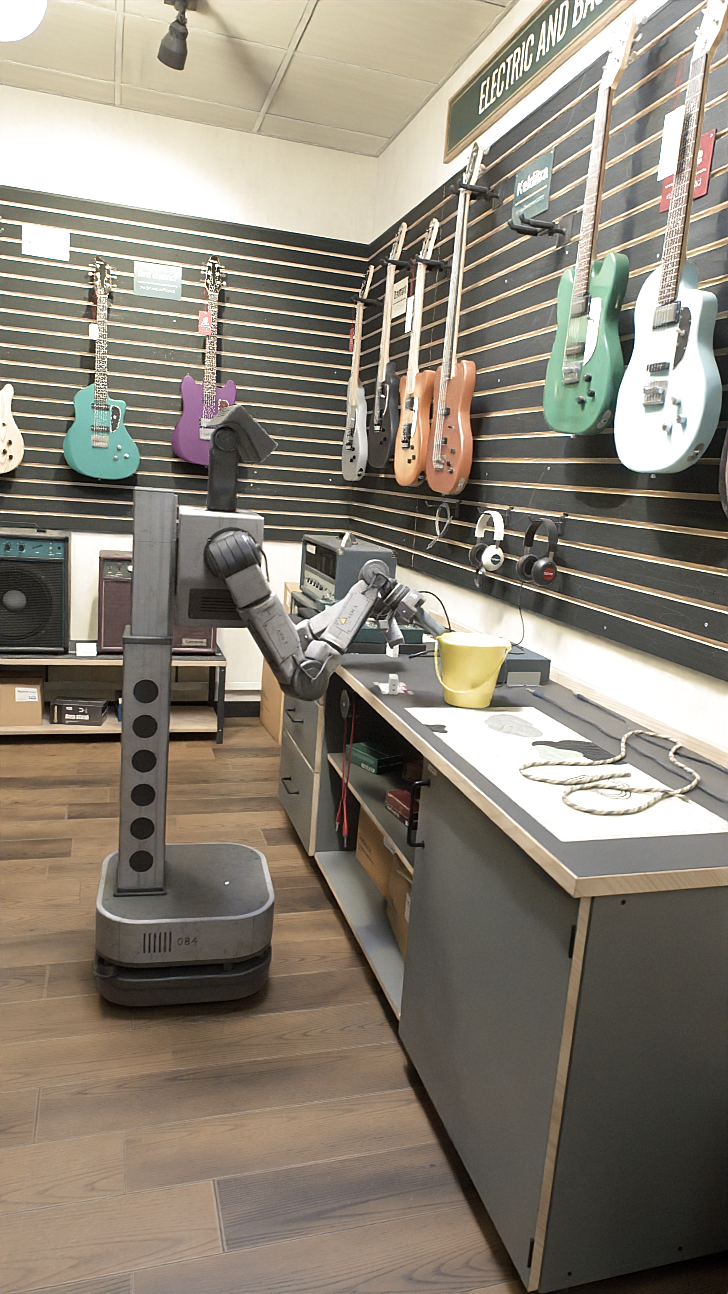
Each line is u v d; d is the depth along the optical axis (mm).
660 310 1802
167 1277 1421
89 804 3324
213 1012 2119
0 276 3877
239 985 2118
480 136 3072
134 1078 1872
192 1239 1494
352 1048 2026
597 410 2044
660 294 1805
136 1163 1646
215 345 4080
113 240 3979
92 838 3031
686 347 1731
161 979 2056
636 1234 1400
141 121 3929
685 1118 1377
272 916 2173
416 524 3587
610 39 2275
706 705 1870
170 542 2003
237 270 4162
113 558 3917
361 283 4013
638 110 2116
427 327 3540
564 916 1272
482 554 2711
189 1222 1527
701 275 1880
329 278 4294
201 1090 1852
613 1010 1287
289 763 3169
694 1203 1424
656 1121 1360
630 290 2136
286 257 4214
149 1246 1474
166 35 2898
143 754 2077
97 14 3096
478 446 2999
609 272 2008
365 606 2048
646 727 2026
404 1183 1648
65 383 4046
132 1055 1943
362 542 3741
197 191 4056
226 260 4138
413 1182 1652
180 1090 1847
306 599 3820
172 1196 1578
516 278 2739
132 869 2130
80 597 4283
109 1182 1598
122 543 4288
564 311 2203
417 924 1862
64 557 3834
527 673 2356
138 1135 1715
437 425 3043
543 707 2136
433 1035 1762
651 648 2030
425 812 1827
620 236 2182
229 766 3867
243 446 2075
